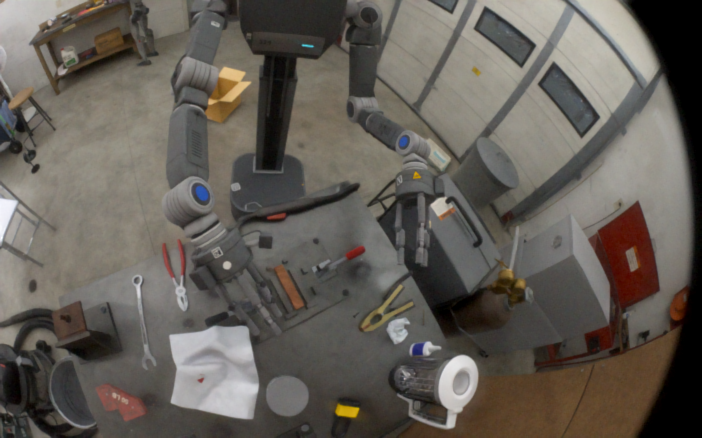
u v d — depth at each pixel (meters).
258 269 0.676
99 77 2.383
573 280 0.567
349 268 0.706
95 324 0.558
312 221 0.761
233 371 0.563
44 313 1.206
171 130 0.465
